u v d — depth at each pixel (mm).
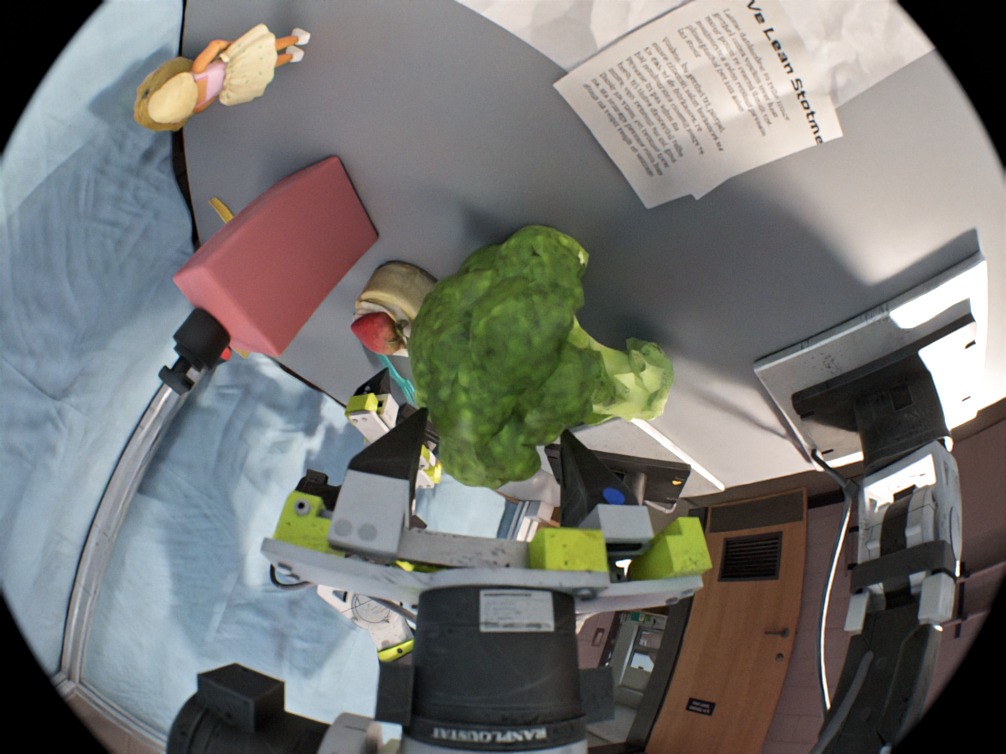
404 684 72
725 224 160
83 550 245
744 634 1502
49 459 173
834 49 56
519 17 108
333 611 496
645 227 183
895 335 135
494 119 160
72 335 182
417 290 266
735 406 273
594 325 263
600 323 259
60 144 68
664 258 195
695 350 243
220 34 116
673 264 195
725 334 220
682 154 138
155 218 254
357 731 57
